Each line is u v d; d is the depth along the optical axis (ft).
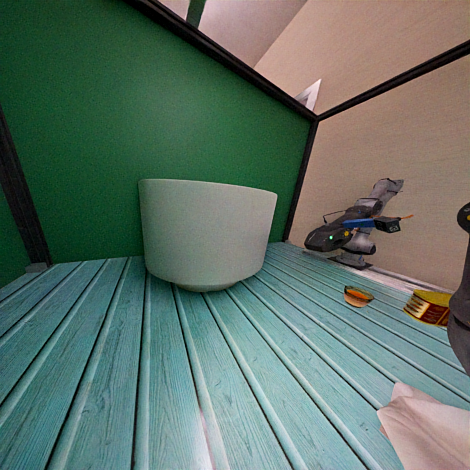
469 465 0.456
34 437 0.452
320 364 0.737
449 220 1.844
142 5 1.200
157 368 0.662
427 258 2.010
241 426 0.509
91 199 1.495
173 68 1.469
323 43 2.974
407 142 2.101
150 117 1.508
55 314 0.906
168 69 1.454
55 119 1.216
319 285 1.523
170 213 0.828
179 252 0.897
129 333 0.820
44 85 1.136
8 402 0.521
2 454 0.419
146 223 0.956
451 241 1.841
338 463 0.450
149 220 0.920
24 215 1.249
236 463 0.435
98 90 1.278
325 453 0.466
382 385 0.667
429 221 1.977
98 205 1.539
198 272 0.939
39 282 1.203
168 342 0.787
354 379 0.682
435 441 0.497
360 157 2.572
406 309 1.184
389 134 2.250
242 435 0.489
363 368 0.734
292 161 2.697
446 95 1.809
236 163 2.157
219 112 1.813
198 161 1.885
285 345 0.824
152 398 0.562
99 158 1.424
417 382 0.691
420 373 0.732
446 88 1.806
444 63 1.456
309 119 2.523
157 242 0.930
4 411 0.500
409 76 1.617
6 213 1.170
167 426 0.496
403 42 2.077
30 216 1.269
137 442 0.458
